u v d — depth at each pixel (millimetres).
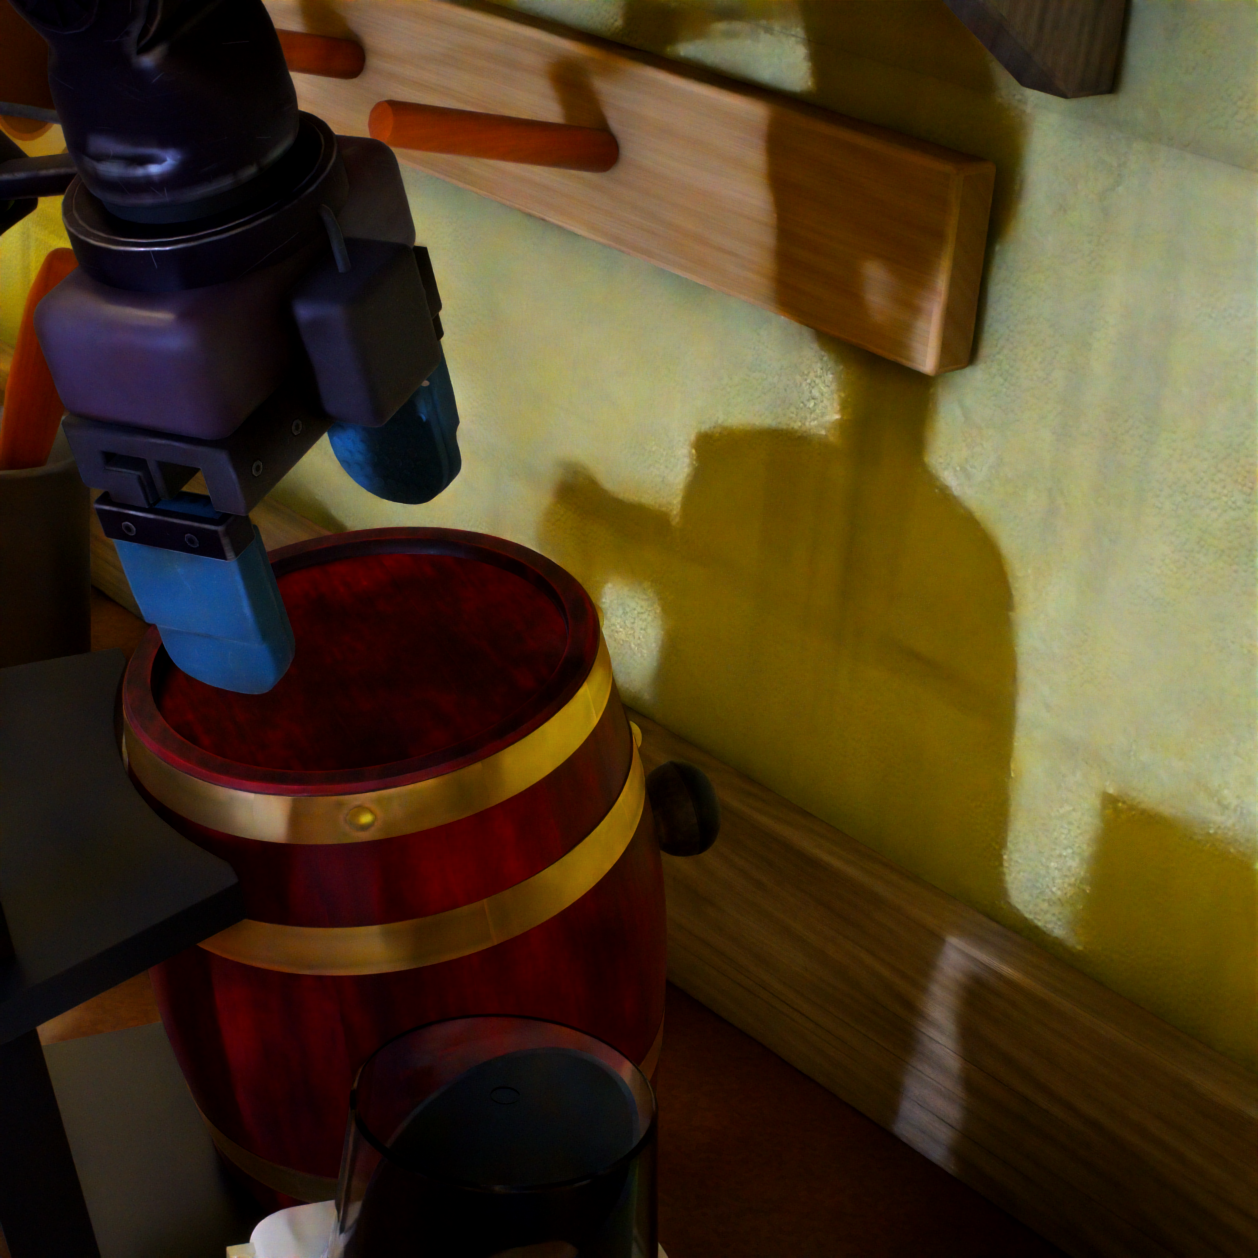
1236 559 794
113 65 591
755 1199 882
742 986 969
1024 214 830
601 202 953
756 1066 957
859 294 861
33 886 682
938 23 840
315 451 1181
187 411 616
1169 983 851
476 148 895
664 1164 896
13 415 1109
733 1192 885
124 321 611
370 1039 711
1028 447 850
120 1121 815
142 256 610
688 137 909
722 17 918
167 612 667
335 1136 733
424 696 720
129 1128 812
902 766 927
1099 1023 834
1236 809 815
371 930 696
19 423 1110
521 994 717
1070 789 867
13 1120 682
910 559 902
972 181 822
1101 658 844
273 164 615
